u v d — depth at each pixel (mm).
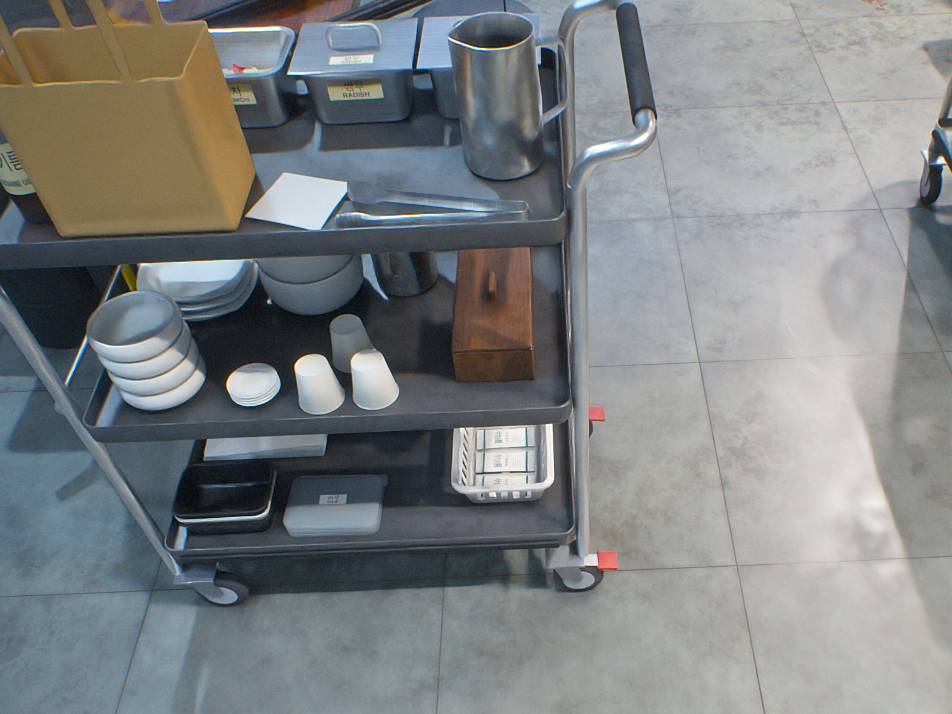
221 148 1096
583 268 1168
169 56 1097
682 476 1971
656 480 1966
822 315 2289
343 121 1286
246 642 1742
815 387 2130
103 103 1001
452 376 1433
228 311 1493
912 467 1969
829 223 2531
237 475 1679
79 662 1725
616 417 2088
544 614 1763
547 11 3415
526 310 1419
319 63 1229
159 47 1088
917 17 3298
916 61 3094
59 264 1113
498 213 1146
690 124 2880
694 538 1867
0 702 1677
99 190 1086
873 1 3390
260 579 1833
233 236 1089
